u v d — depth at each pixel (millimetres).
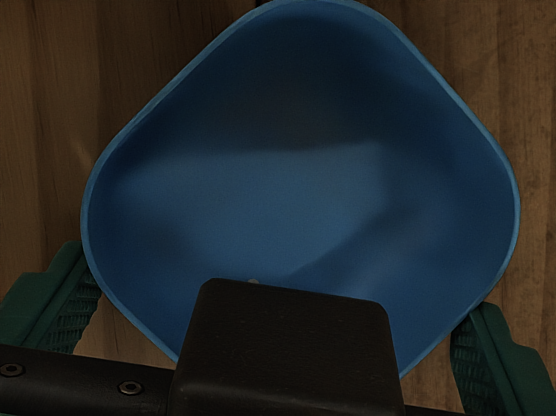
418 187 257
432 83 217
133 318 212
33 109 244
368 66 239
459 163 244
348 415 111
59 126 246
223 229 253
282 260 258
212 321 127
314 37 238
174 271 248
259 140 250
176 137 243
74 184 250
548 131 270
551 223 276
